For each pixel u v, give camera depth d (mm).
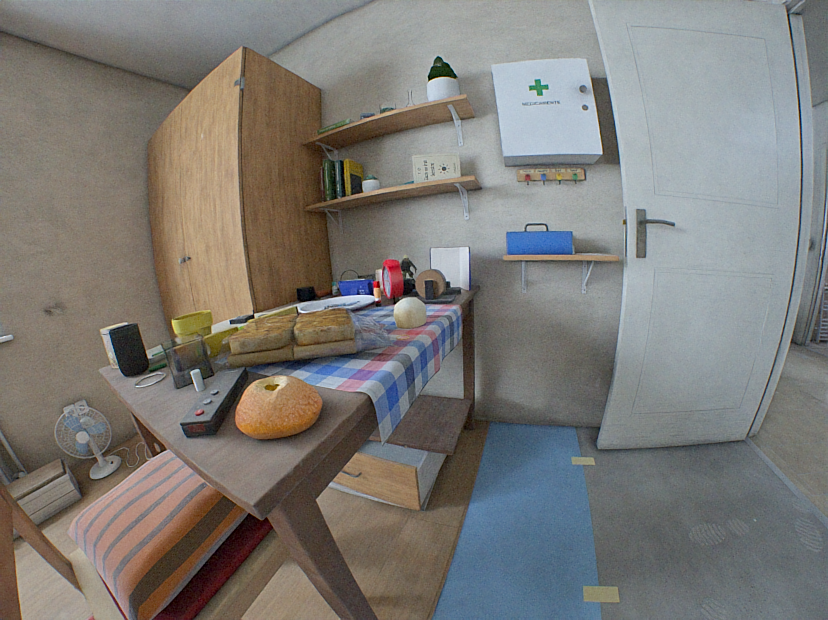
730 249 684
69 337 876
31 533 164
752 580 320
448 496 966
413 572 655
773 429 772
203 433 253
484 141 1091
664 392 915
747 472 644
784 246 575
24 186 576
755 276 658
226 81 809
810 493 424
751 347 721
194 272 1172
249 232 996
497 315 1293
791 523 384
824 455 508
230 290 1076
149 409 297
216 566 289
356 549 740
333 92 1245
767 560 340
